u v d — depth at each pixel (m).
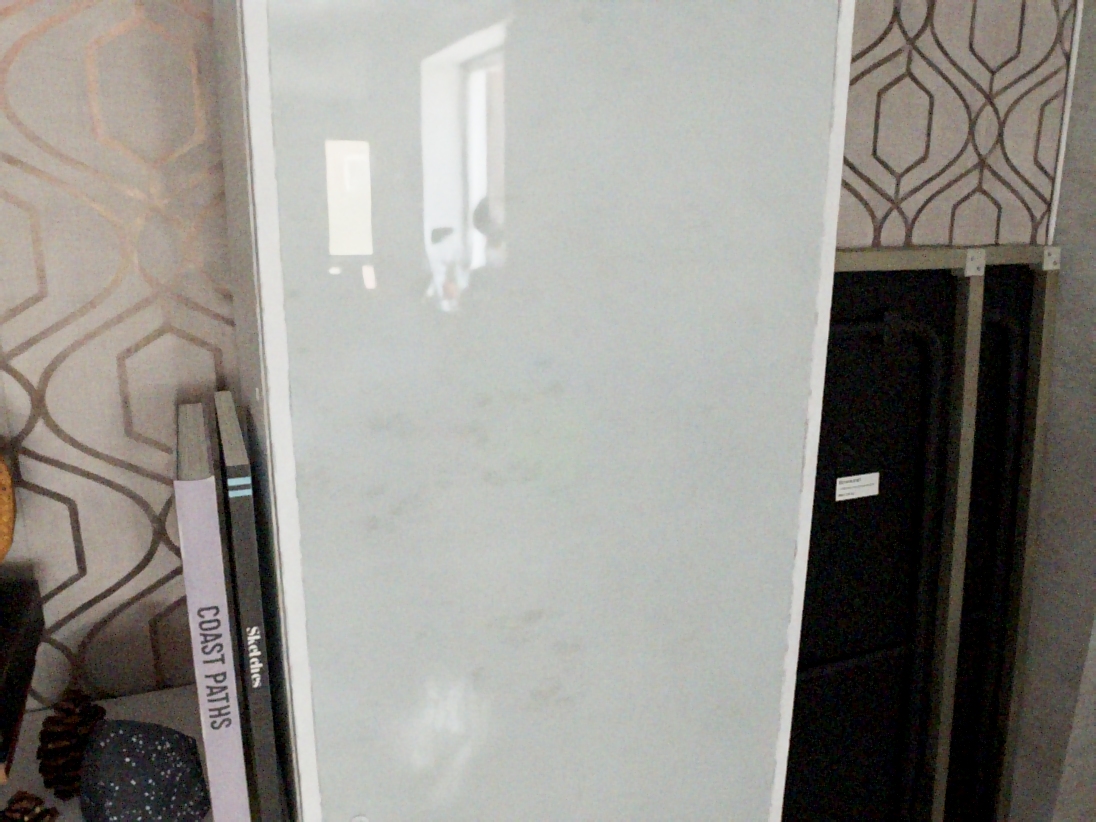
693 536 0.641
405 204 0.504
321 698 0.559
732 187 0.583
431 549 0.563
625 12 0.526
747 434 0.637
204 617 0.548
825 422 0.983
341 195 0.489
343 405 0.519
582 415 0.581
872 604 1.056
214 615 0.550
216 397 0.700
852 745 1.083
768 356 0.628
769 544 0.671
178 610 0.814
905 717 1.098
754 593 0.677
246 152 0.481
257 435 0.602
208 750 0.572
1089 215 1.078
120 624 0.796
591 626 0.626
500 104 0.511
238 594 0.553
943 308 1.024
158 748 0.602
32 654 0.661
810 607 1.019
